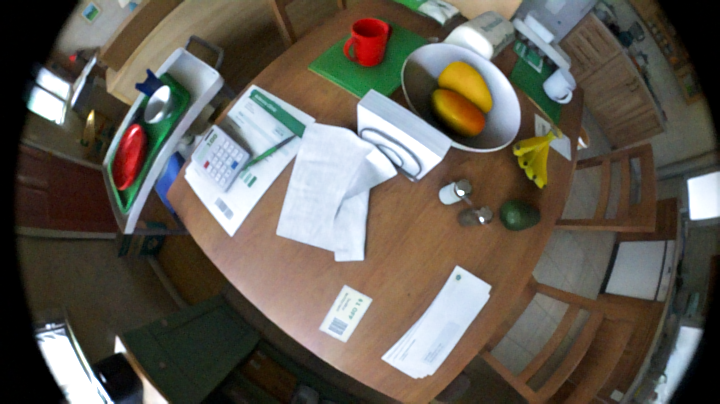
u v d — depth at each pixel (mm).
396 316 378
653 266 572
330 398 955
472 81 339
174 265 1056
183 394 340
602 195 519
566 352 1089
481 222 323
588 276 1169
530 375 414
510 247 401
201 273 1066
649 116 592
